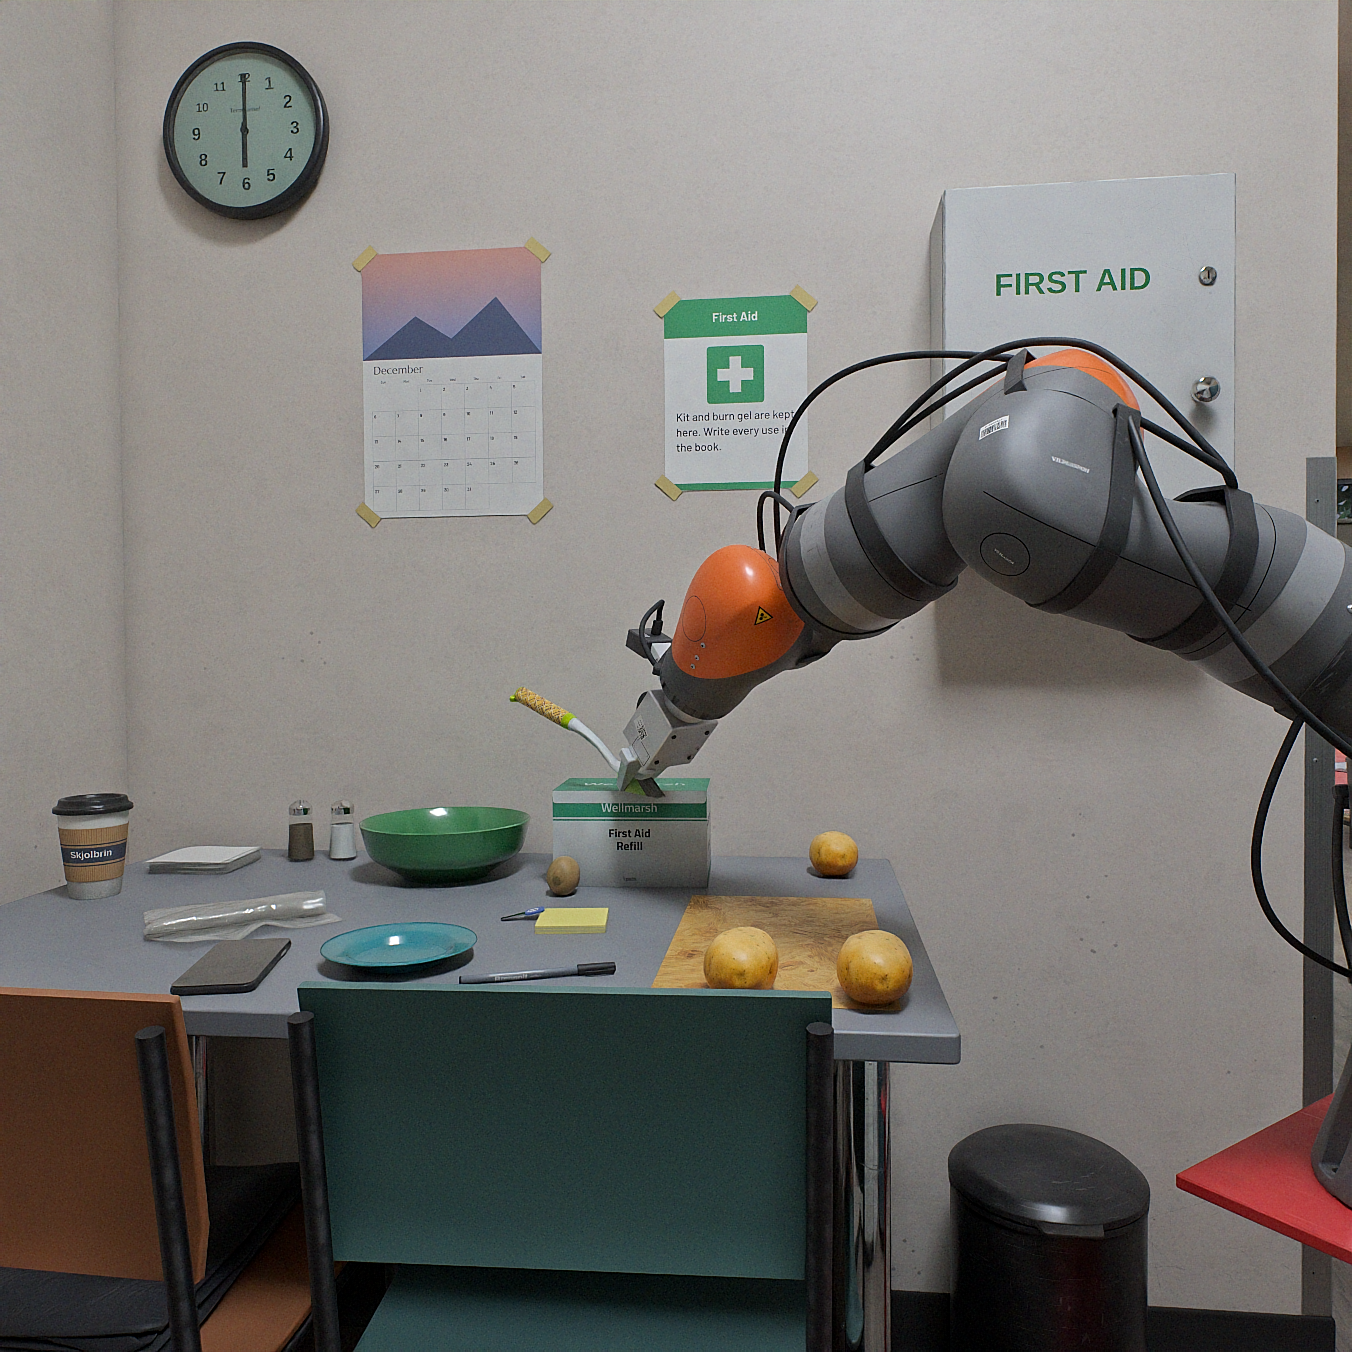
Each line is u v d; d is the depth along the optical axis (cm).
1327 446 143.4
